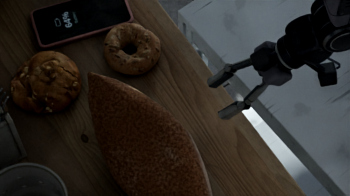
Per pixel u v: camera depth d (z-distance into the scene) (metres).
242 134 1.250
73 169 1.202
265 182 1.216
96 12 1.319
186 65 1.299
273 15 1.438
